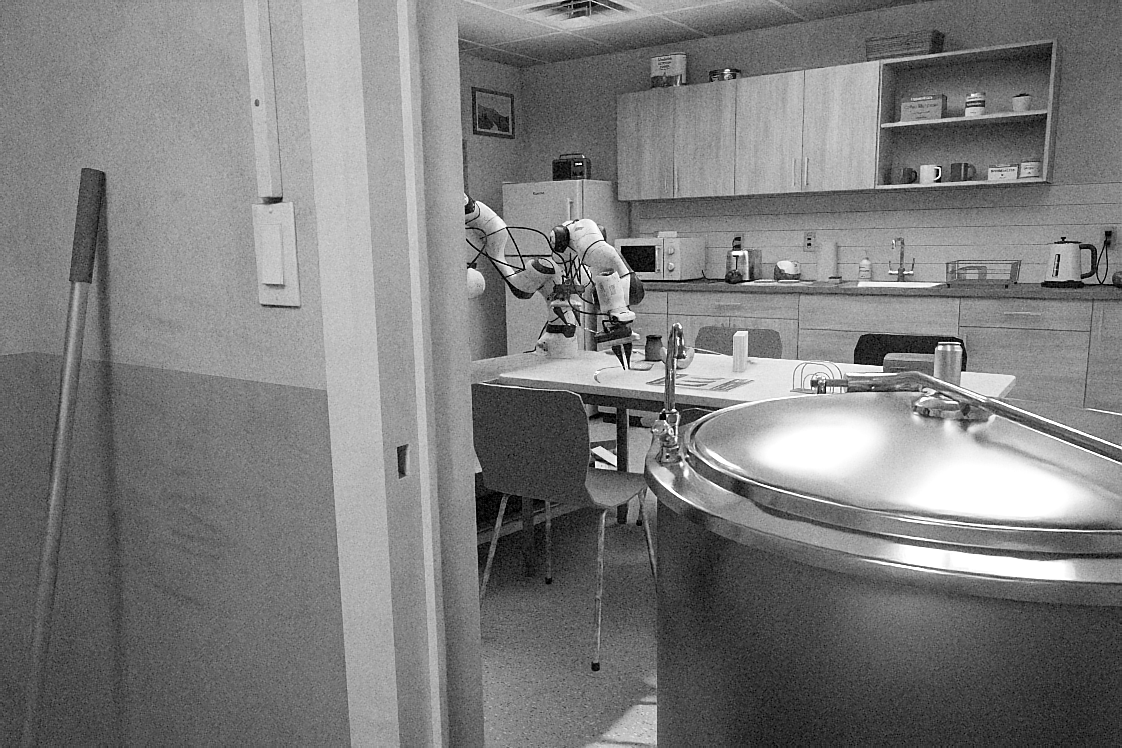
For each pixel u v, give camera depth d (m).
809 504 0.919
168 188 1.058
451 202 0.939
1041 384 3.986
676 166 5.140
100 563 1.318
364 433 0.898
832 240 5.024
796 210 5.120
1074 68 4.219
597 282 2.847
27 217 1.284
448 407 0.963
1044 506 0.854
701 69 5.336
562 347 3.531
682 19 4.802
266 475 1.031
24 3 1.192
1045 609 0.786
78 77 1.140
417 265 0.888
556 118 6.009
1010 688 0.807
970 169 4.447
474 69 5.712
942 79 4.556
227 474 1.079
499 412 2.411
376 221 0.851
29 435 1.344
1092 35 4.157
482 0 4.327
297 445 0.987
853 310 4.434
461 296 0.966
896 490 0.912
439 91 0.910
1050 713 0.802
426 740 0.980
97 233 1.173
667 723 1.167
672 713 1.141
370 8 0.823
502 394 2.382
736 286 4.766
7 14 1.225
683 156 5.142
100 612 1.344
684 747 1.107
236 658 1.133
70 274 1.119
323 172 0.874
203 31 0.971
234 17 0.935
